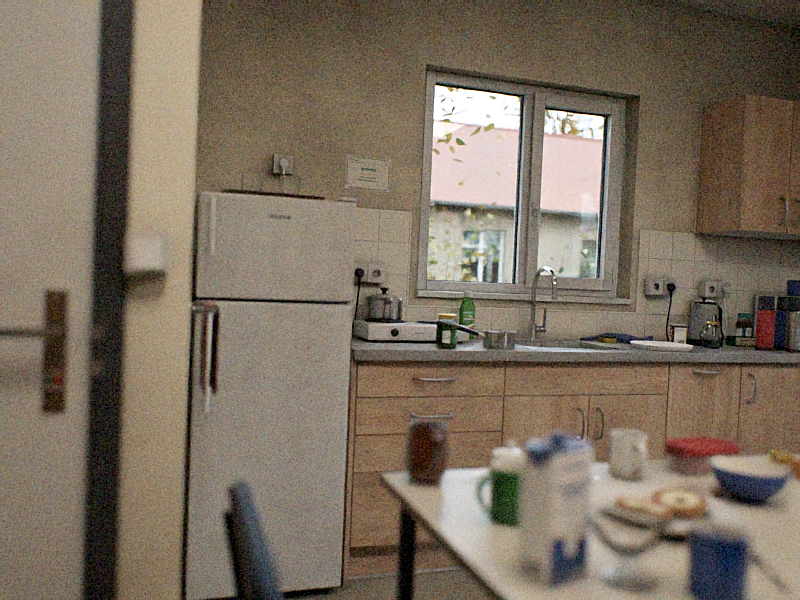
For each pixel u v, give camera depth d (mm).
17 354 1224
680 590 957
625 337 3455
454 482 1431
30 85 1214
